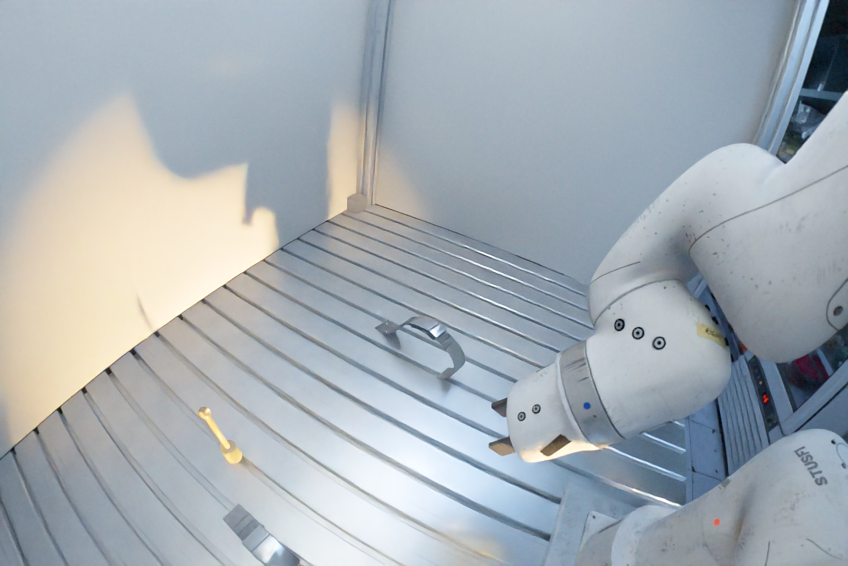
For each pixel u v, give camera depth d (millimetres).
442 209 822
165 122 363
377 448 394
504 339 568
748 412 1207
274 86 501
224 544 271
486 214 774
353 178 833
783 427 916
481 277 701
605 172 598
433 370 503
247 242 602
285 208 661
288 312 554
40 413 295
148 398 381
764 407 1110
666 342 167
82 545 210
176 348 457
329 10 511
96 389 367
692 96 441
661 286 185
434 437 415
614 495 360
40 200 247
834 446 101
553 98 573
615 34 454
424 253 744
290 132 584
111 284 375
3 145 183
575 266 730
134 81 296
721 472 1213
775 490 112
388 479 364
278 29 446
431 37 610
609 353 193
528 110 609
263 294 579
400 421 428
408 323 489
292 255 695
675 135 493
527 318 624
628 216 616
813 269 86
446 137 720
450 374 468
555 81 554
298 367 486
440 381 486
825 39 1150
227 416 391
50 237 272
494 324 602
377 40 625
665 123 492
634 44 448
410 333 563
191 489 307
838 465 91
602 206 634
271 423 396
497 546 311
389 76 699
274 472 348
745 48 341
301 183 673
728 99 406
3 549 157
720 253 133
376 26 616
